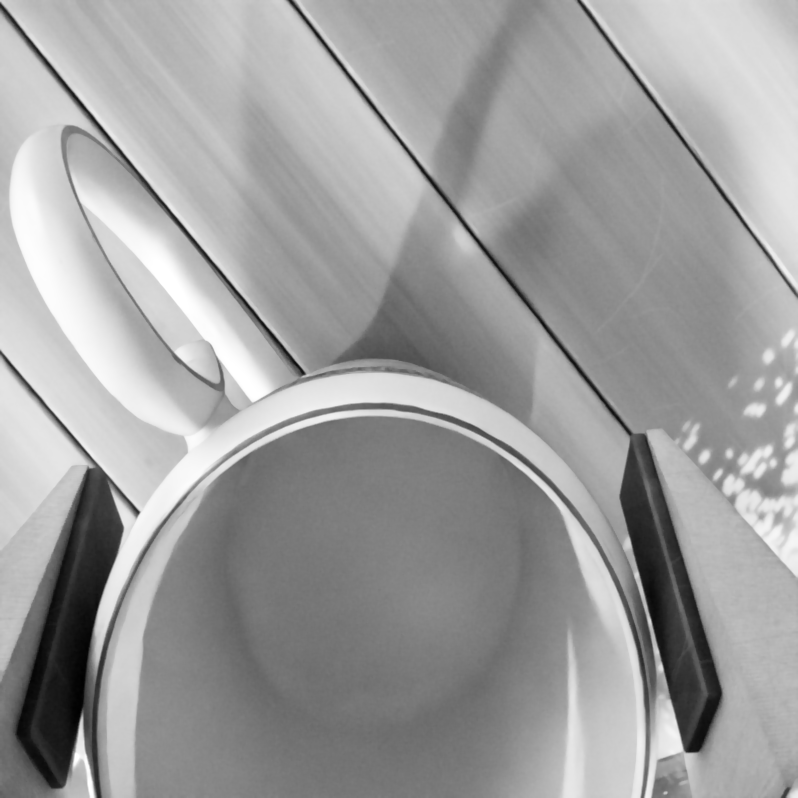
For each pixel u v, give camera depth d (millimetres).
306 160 168
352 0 165
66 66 164
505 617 165
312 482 165
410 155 172
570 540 119
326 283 170
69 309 77
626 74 168
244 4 164
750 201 172
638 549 104
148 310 170
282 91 166
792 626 80
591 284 172
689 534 91
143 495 173
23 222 78
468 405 90
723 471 177
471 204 170
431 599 168
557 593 136
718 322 174
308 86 166
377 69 167
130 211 111
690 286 173
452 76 167
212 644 145
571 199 170
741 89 169
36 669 87
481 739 149
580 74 168
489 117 168
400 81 167
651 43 168
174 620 126
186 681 130
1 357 170
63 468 172
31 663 87
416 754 156
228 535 160
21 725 83
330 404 88
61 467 172
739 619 82
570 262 171
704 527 91
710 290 173
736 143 170
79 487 102
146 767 108
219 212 168
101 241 168
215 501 140
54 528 97
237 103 166
